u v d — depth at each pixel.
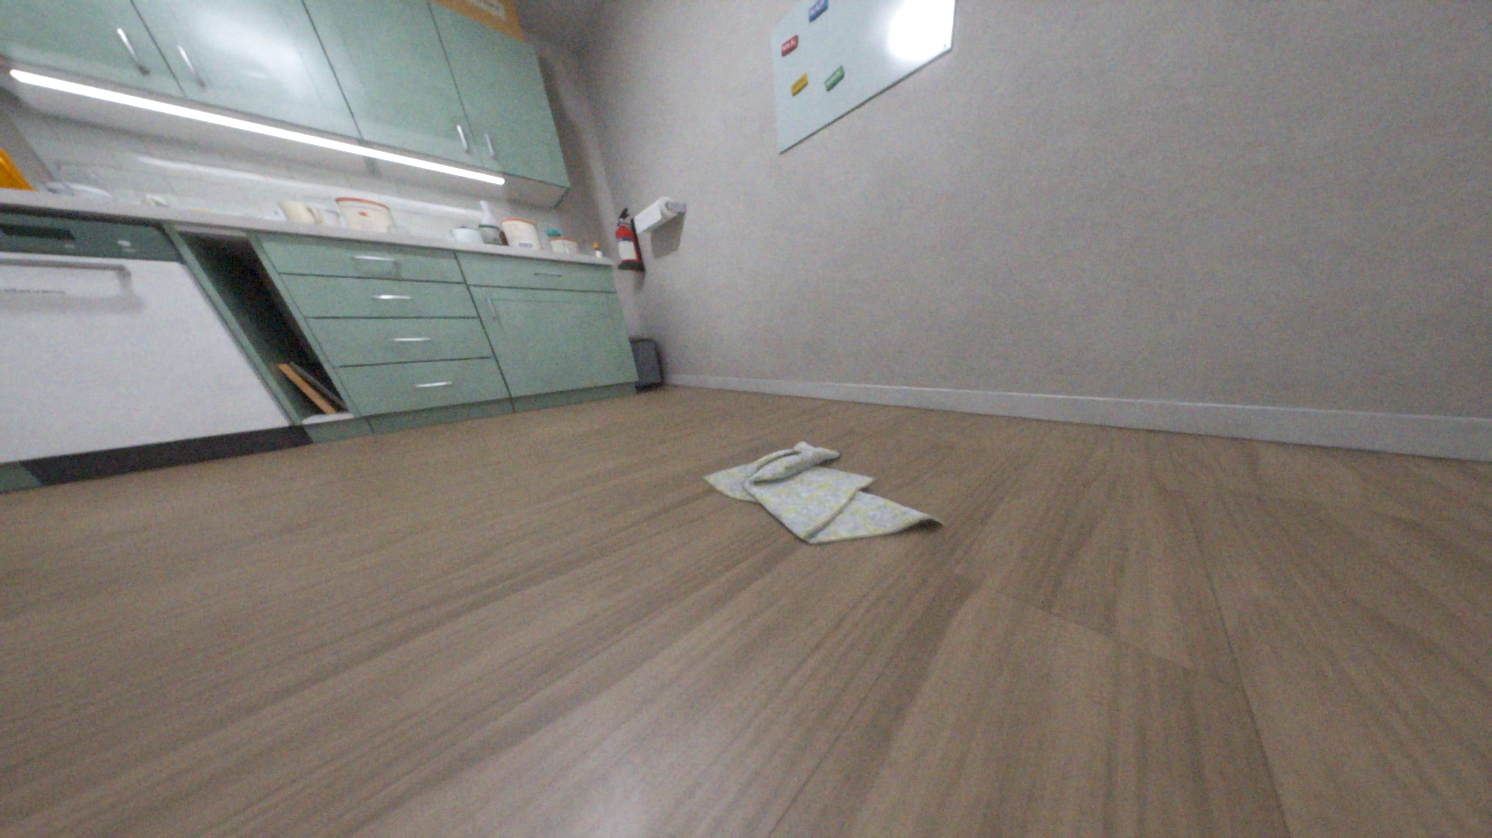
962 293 0.931
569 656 0.283
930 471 0.609
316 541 0.500
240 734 0.238
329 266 1.076
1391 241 0.513
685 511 0.519
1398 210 0.502
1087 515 0.440
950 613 0.302
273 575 0.423
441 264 1.247
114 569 0.459
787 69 1.062
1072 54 0.667
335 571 0.423
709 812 0.183
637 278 2.181
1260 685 0.228
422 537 0.492
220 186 1.217
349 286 1.111
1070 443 0.704
